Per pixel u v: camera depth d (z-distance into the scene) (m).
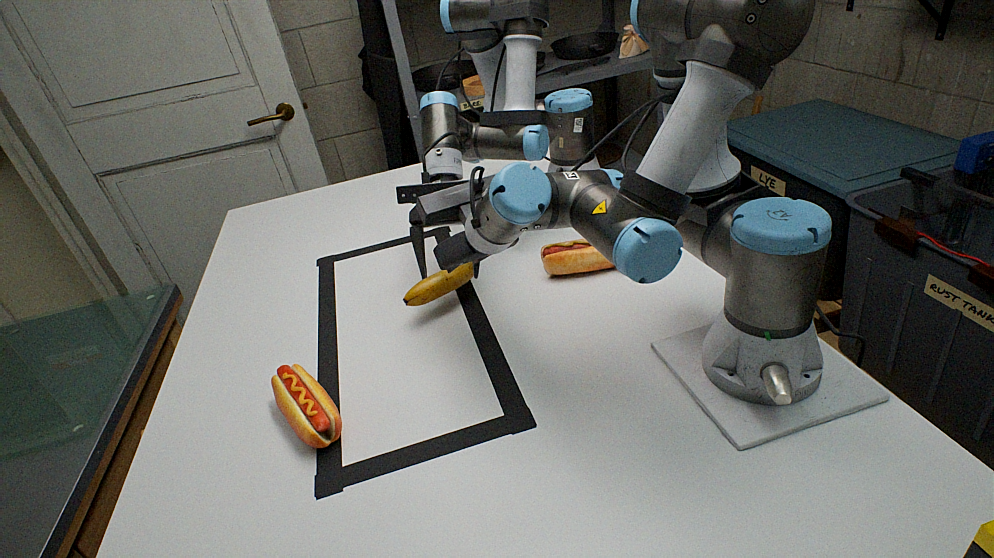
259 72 1.779
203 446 0.698
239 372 0.815
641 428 0.611
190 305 2.160
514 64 0.870
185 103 1.783
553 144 1.043
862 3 1.719
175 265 2.064
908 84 1.641
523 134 0.876
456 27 0.908
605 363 0.707
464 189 0.711
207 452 0.688
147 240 2.001
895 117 1.710
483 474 0.594
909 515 0.485
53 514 0.664
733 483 0.538
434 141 0.852
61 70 1.676
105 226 1.932
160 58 1.711
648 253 0.485
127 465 0.865
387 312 0.886
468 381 0.720
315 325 0.888
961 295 1.105
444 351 0.780
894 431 0.557
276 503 0.605
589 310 0.806
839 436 0.563
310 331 0.876
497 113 0.894
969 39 1.444
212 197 1.962
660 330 0.744
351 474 0.622
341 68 2.038
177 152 1.855
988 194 1.415
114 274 2.078
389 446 0.648
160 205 1.940
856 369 0.622
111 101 1.750
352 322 0.878
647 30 0.546
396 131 1.801
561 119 1.001
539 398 0.674
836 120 1.760
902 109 1.680
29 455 0.760
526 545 0.518
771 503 0.515
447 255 0.701
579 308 0.814
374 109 2.139
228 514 0.603
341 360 0.800
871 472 0.524
